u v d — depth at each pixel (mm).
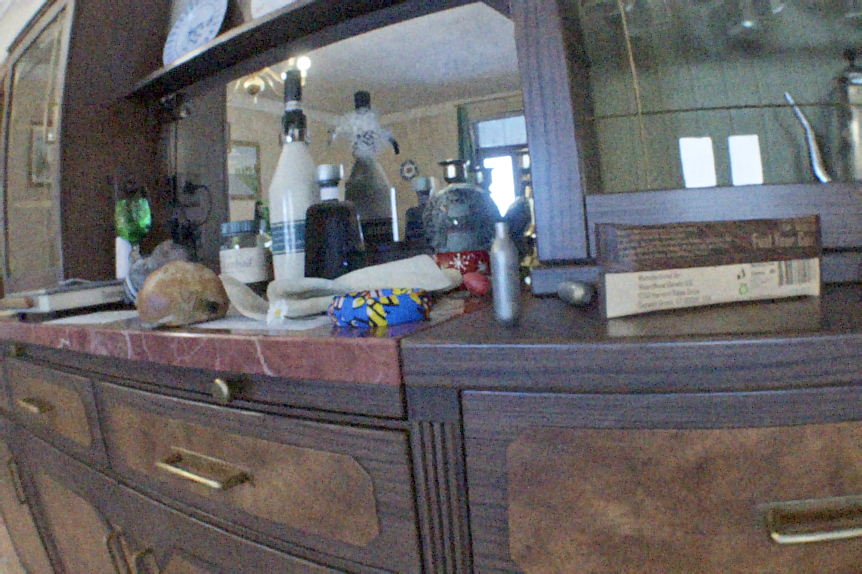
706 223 332
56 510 742
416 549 377
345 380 364
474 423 343
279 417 423
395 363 345
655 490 291
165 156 1159
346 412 400
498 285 341
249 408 449
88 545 686
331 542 414
